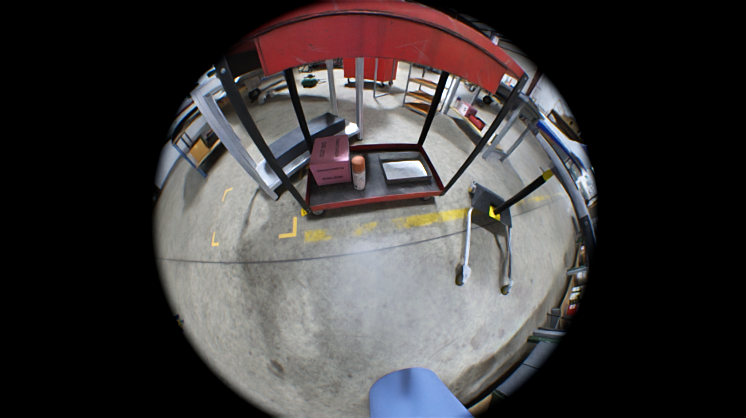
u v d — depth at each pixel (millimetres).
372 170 804
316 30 72
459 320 594
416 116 1457
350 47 123
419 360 492
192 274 471
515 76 106
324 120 871
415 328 584
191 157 1223
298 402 257
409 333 571
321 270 690
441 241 798
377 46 126
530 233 875
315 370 426
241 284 578
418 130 1291
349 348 520
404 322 599
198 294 422
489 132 325
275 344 460
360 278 690
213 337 308
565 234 950
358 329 573
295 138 770
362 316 606
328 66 596
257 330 473
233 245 673
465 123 1621
